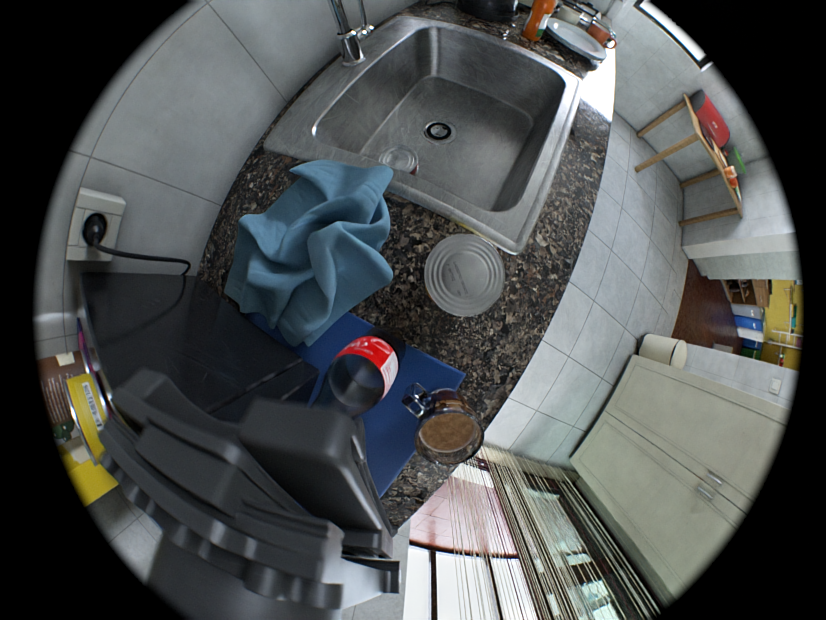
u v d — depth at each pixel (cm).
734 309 102.1
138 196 12.4
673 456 48.8
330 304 26.6
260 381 19.9
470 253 20.0
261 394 18.3
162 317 15.4
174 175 17.1
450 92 42.8
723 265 74.3
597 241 114.9
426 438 24.8
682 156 78.7
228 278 31.0
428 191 29.1
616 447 88.8
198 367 14.9
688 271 111.4
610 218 113.0
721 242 62.5
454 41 28.6
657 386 80.9
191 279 26.8
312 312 28.1
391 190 29.2
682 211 106.5
